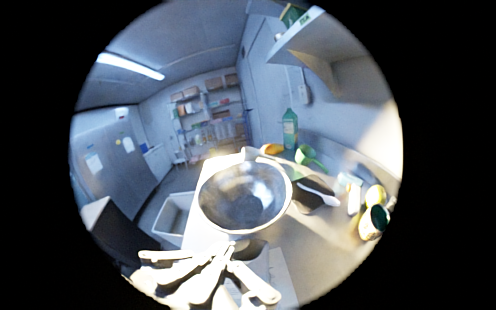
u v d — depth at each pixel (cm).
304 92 41.9
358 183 14.9
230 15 40.7
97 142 50.3
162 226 45.7
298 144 58.1
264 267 10.8
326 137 38.4
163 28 31.4
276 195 25.8
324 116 37.3
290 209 22.8
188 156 288.2
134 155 131.0
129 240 30.5
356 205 11.0
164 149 256.9
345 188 19.6
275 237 17.0
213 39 84.2
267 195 28.5
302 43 13.5
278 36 19.3
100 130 55.1
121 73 52.7
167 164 258.3
